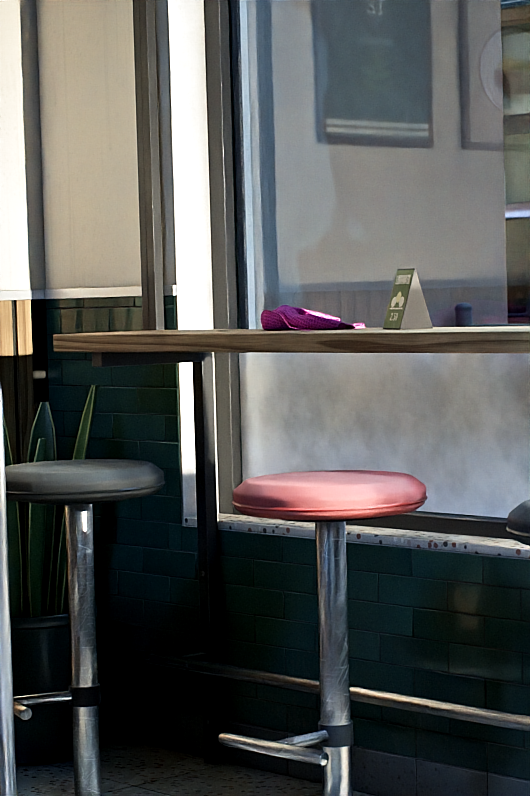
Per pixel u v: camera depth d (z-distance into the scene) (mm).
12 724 3059
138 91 4882
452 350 3776
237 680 4577
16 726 4866
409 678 4406
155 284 4877
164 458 4966
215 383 4996
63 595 4947
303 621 4642
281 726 4713
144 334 4427
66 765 4876
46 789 4643
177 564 4953
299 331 4188
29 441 5255
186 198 4927
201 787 4621
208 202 4974
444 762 4344
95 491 3988
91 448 5176
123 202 5033
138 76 4879
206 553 4812
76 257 5182
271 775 4717
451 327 4153
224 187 4935
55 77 5205
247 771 4763
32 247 5258
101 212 5098
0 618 3045
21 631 4826
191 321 4945
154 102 4899
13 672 4845
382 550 4444
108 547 5146
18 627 4819
